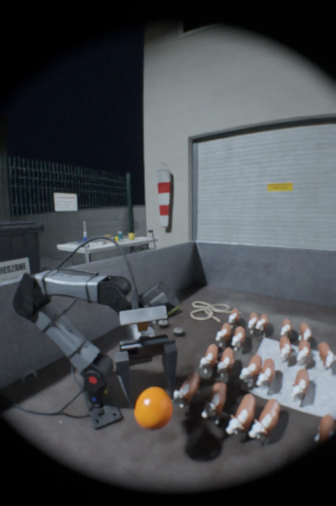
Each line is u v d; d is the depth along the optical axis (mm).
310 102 1925
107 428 478
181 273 1475
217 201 2862
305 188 2250
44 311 501
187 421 505
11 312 598
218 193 2836
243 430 435
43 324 498
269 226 2545
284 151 2298
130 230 3589
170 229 3189
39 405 526
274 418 434
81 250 2099
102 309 912
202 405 555
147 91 3008
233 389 610
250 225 2670
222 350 809
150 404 353
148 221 3405
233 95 2349
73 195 2603
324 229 2213
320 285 1182
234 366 714
